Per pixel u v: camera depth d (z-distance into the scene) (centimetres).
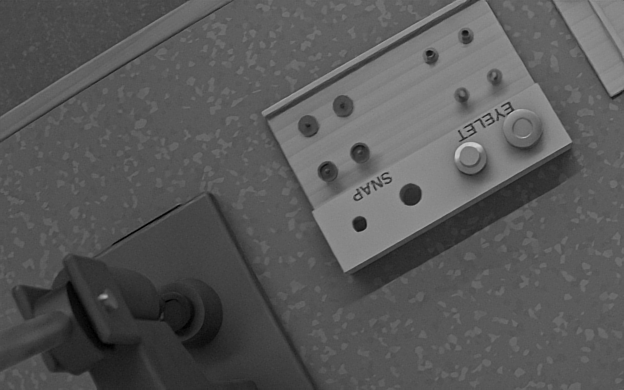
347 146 73.2
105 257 71.0
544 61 74.8
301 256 72.4
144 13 168.7
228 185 73.3
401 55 74.3
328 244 72.6
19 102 166.1
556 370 71.1
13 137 73.9
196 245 71.1
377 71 74.1
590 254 72.5
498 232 72.7
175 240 71.2
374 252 70.4
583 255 72.5
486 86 73.9
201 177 73.4
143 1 169.1
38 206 73.0
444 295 72.0
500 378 71.0
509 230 72.8
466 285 72.1
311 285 72.1
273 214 72.9
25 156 73.6
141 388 52.8
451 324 71.6
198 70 74.7
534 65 74.8
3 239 72.5
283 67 74.8
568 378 71.0
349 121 73.5
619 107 74.2
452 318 71.7
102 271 52.7
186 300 67.1
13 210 72.9
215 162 73.6
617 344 71.4
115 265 70.9
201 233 71.3
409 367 71.1
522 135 71.0
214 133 73.9
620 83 74.2
